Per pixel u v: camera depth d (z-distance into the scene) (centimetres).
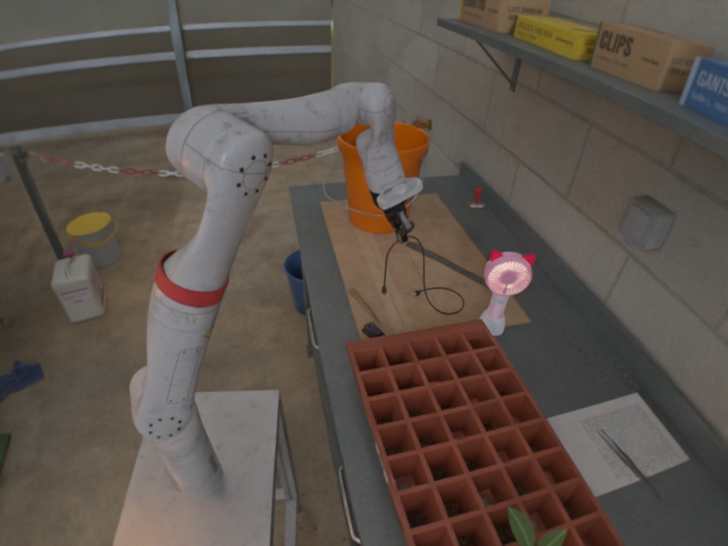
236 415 96.1
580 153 102.3
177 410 61.0
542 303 107.2
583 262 106.7
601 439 76.7
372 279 111.3
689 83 53.9
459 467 66.7
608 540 58.1
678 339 80.2
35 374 180.5
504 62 128.8
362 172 114.4
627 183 88.9
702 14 64.3
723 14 60.6
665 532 62.6
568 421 79.8
